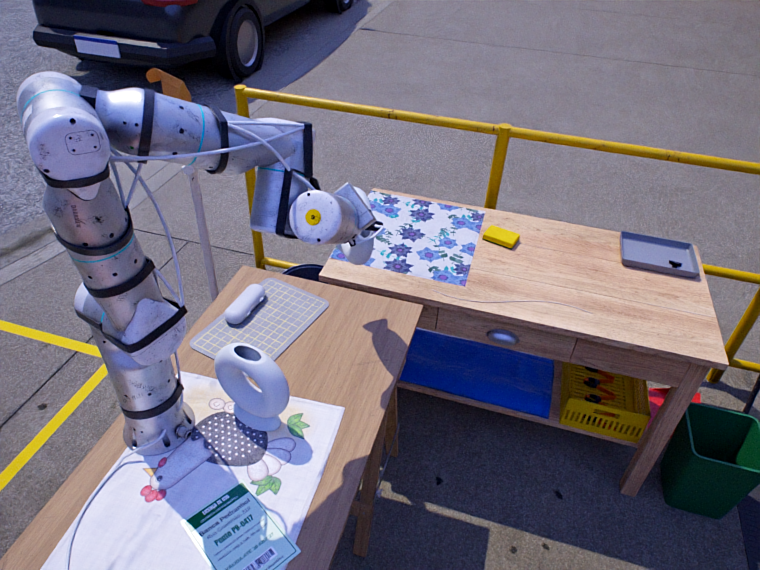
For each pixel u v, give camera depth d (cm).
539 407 198.7
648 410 186.2
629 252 193.4
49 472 200.2
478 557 181.4
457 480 203.0
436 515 192.2
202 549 109.1
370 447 129.0
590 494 200.4
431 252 190.2
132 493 118.0
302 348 153.1
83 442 210.4
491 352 223.0
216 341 153.7
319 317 163.1
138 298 96.2
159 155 89.8
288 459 125.7
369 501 170.7
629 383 212.4
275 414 125.6
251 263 301.1
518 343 174.4
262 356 121.2
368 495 170.0
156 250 307.5
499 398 202.2
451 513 193.0
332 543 111.2
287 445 128.5
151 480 120.5
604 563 181.2
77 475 121.0
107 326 101.7
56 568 105.6
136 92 85.8
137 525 112.7
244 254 307.3
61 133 73.3
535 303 171.0
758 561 182.9
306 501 117.9
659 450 183.1
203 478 121.3
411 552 182.0
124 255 90.4
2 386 230.0
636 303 172.6
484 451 213.0
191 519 113.8
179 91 389.9
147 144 86.5
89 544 109.3
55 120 72.4
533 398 200.6
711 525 192.7
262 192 103.8
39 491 194.4
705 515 194.5
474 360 219.1
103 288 92.1
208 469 123.1
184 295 278.6
